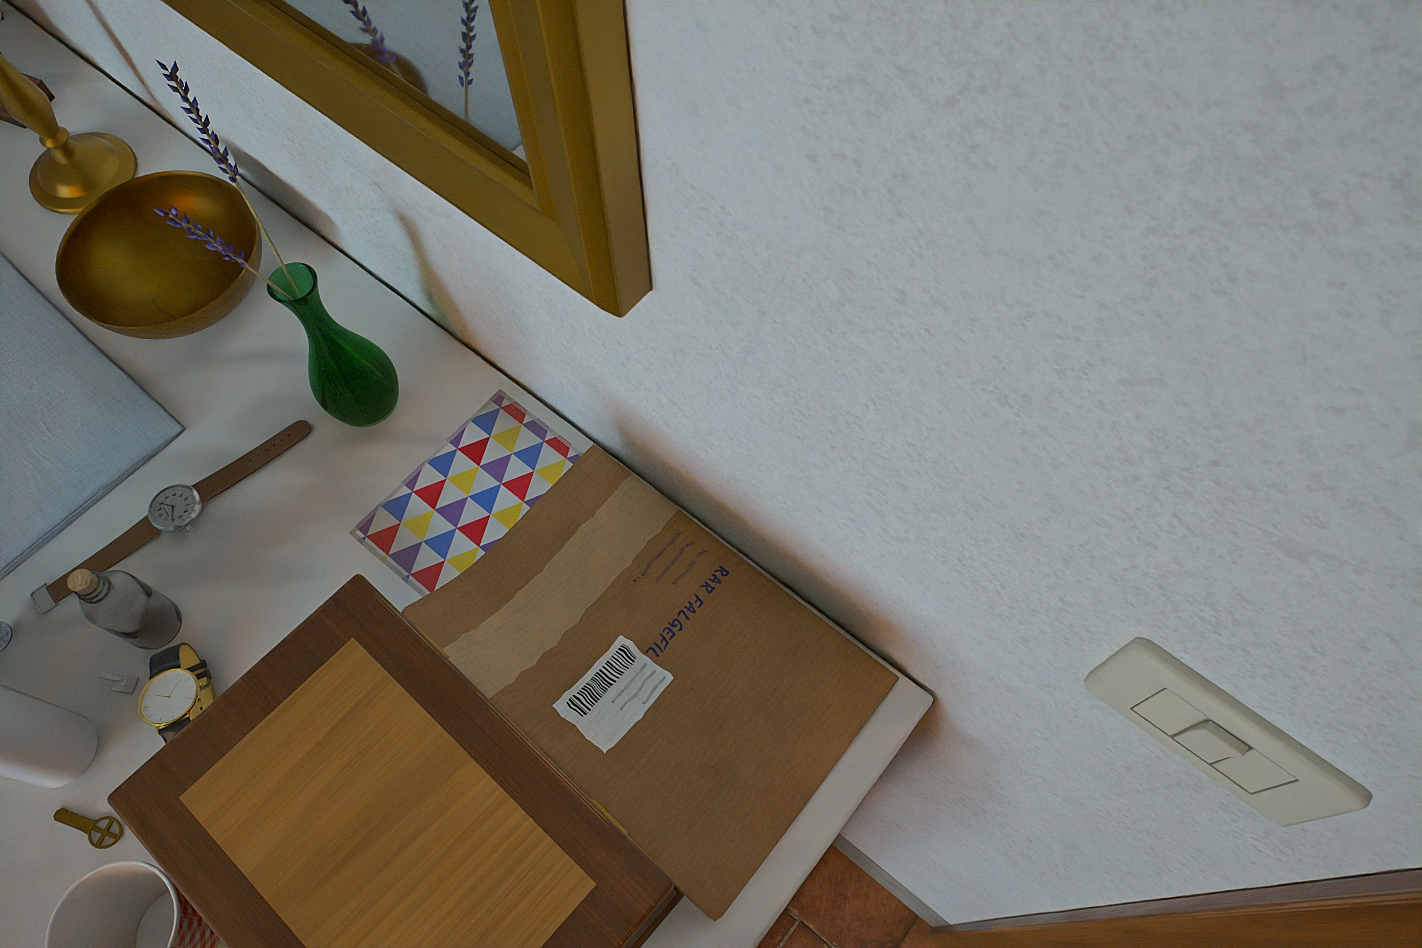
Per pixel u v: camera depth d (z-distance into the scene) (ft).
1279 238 0.885
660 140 1.414
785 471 1.986
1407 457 0.968
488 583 2.428
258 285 2.852
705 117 1.306
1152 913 2.368
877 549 1.971
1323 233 0.854
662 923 2.145
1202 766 1.673
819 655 2.370
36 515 2.519
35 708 2.107
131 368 2.734
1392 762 1.357
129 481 2.589
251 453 2.614
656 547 2.486
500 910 1.793
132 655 2.393
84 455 2.592
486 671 2.257
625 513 2.525
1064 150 0.968
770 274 1.484
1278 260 0.902
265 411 2.677
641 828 2.151
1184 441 1.159
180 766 1.901
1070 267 1.076
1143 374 1.123
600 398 2.394
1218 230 0.920
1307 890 1.766
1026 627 1.790
